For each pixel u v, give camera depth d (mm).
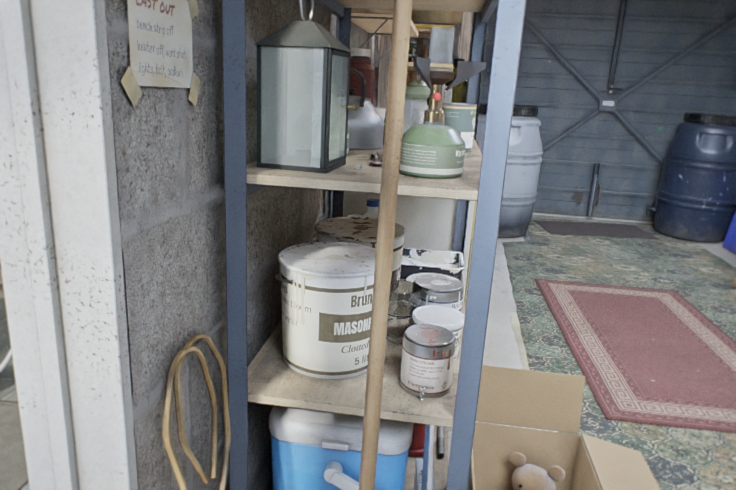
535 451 1412
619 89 4802
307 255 1082
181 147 775
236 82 840
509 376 1398
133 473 721
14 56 573
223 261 967
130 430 704
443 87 5028
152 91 688
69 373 681
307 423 1072
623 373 2298
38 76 588
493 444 1424
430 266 1576
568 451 1398
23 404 704
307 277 991
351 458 1072
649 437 1885
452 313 1155
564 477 1326
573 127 4979
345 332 1019
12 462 1622
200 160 842
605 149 5026
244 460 1018
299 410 1102
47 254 629
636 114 4913
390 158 777
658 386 2210
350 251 1122
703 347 2578
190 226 825
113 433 695
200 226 860
